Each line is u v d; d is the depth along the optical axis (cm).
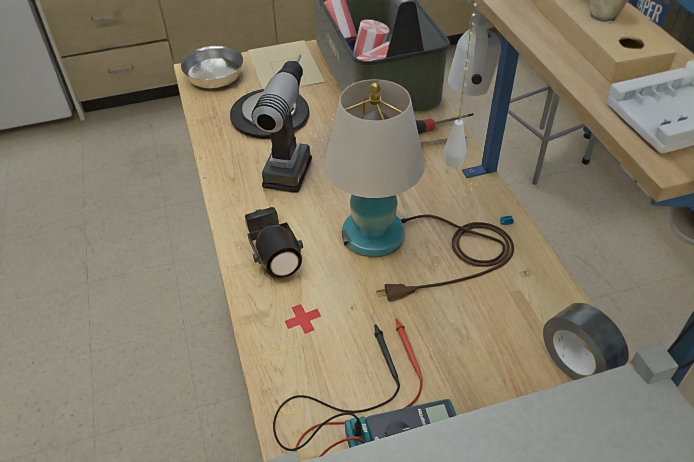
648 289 226.5
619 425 64.2
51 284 233.6
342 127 101.8
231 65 162.8
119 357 211.9
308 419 97.9
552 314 110.1
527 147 280.5
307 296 113.9
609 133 63.9
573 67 71.8
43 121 292.8
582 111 67.4
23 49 268.0
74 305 226.9
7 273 237.6
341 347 106.5
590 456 62.1
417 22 133.3
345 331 108.6
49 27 265.1
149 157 281.2
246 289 115.2
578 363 101.2
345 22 160.1
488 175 134.5
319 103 153.0
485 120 294.2
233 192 132.6
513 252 119.5
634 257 236.6
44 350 214.3
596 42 70.5
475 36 94.1
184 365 209.3
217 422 195.4
